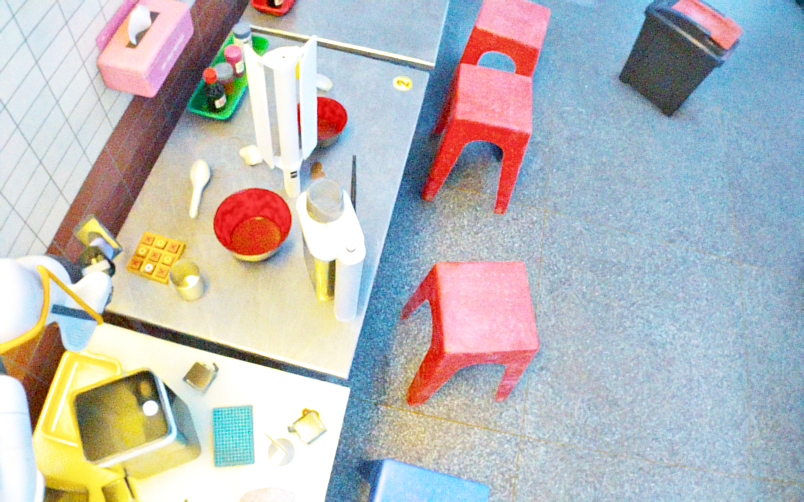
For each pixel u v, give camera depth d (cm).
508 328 152.2
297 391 111.8
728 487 180.9
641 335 206.2
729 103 276.8
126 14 106.6
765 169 257.3
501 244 218.1
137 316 114.9
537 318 204.8
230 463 101.5
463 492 130.3
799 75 300.2
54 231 101.7
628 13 301.3
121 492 96.5
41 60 85.2
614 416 189.9
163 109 136.8
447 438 180.5
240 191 121.9
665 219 233.9
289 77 99.1
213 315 117.2
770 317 216.8
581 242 222.9
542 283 212.0
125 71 101.4
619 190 238.2
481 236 218.7
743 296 220.1
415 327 197.8
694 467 183.5
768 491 181.2
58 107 93.6
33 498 36.4
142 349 111.6
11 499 34.1
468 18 280.0
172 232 125.1
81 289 56.1
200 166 130.4
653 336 206.6
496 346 149.0
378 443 177.3
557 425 186.4
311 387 112.5
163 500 98.4
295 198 133.2
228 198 120.9
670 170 247.8
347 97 150.2
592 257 220.2
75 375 106.8
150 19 106.7
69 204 105.0
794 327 215.9
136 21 101.9
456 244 215.7
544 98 258.9
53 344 109.1
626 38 289.7
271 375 112.7
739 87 284.7
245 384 111.1
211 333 115.2
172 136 137.7
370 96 151.3
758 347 209.4
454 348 147.4
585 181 238.1
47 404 100.7
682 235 231.0
